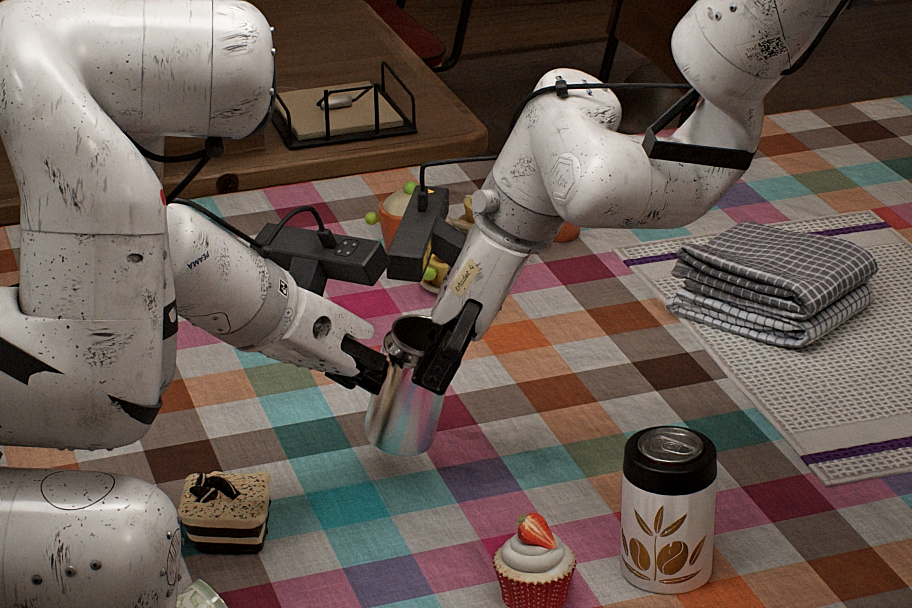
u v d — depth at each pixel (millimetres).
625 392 1926
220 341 2038
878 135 2521
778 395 1909
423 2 5596
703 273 2033
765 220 2289
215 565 1668
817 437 1836
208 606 1499
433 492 1767
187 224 1442
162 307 1144
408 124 2695
